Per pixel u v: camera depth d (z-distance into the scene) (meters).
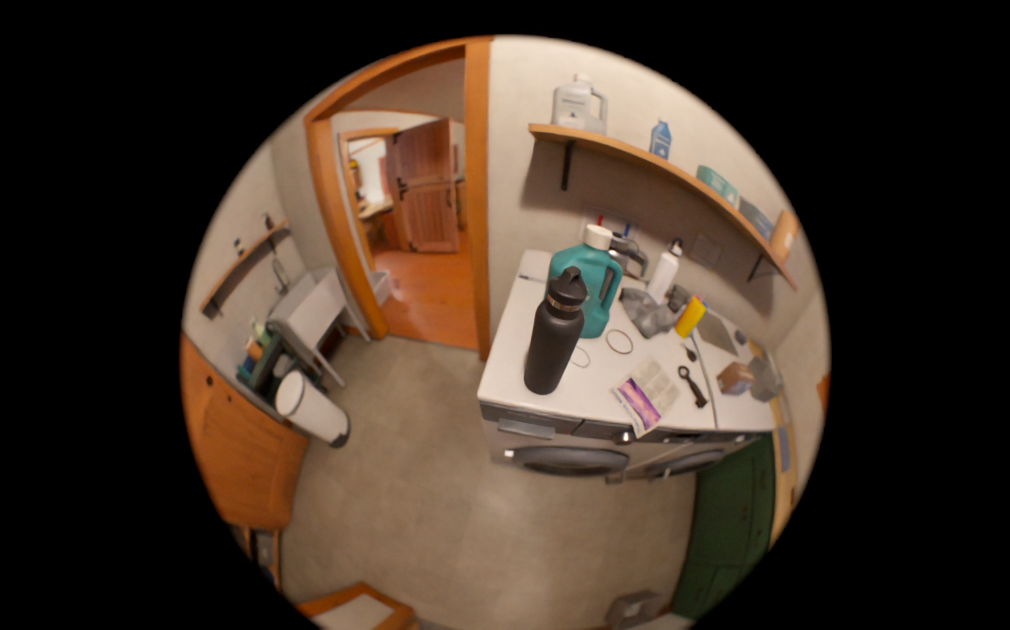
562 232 0.770
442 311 1.978
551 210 0.697
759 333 0.639
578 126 0.277
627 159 0.371
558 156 0.486
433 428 1.338
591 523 0.965
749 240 0.330
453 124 1.971
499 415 0.478
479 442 1.301
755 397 0.379
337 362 1.606
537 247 0.862
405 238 2.615
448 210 2.150
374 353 1.677
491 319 1.307
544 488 1.130
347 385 1.476
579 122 0.263
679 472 0.811
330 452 1.121
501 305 1.199
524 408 0.423
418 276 2.360
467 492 1.105
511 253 0.916
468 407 1.439
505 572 0.779
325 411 1.019
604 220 0.662
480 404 0.450
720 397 0.410
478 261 0.964
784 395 0.432
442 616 0.494
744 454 0.551
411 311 1.984
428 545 0.860
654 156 0.236
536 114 0.338
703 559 0.383
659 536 0.800
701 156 0.205
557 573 0.760
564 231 0.764
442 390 1.506
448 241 2.562
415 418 1.370
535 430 0.476
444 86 0.562
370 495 1.002
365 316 1.509
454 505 1.048
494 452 0.901
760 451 0.418
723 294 0.647
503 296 1.143
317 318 1.028
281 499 0.633
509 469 1.204
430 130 1.165
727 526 0.390
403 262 2.613
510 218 0.767
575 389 0.435
